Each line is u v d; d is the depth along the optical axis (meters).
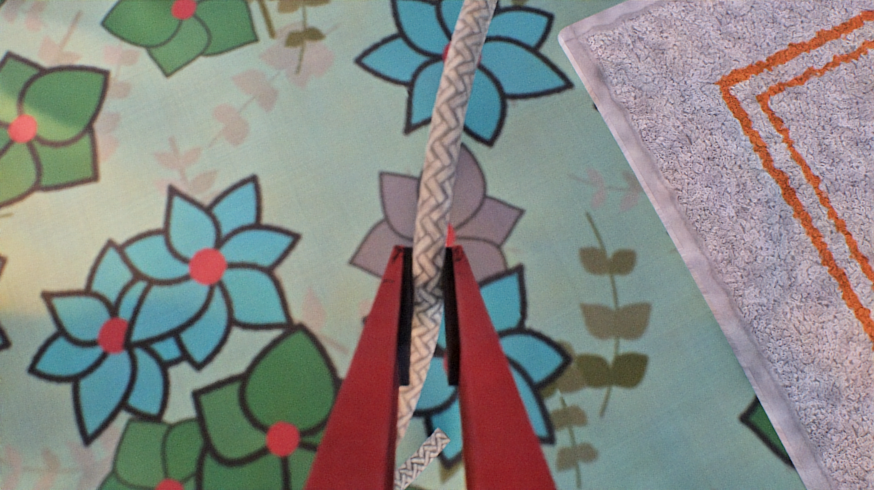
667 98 0.199
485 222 0.193
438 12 0.210
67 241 0.190
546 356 0.184
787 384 0.178
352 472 0.055
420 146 0.199
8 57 0.205
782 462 0.177
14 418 0.178
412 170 0.197
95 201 0.194
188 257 0.190
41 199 0.194
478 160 0.198
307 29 0.208
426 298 0.098
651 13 0.206
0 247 0.190
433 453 0.169
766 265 0.186
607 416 0.180
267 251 0.190
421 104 0.202
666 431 0.179
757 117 0.197
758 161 0.194
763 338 0.181
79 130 0.199
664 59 0.202
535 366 0.183
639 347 0.184
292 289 0.188
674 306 0.187
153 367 0.182
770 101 0.199
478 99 0.203
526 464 0.056
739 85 0.200
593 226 0.193
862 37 0.205
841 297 0.184
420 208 0.092
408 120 0.201
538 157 0.198
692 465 0.177
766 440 0.178
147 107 0.201
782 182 0.192
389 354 0.073
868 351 0.180
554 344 0.184
